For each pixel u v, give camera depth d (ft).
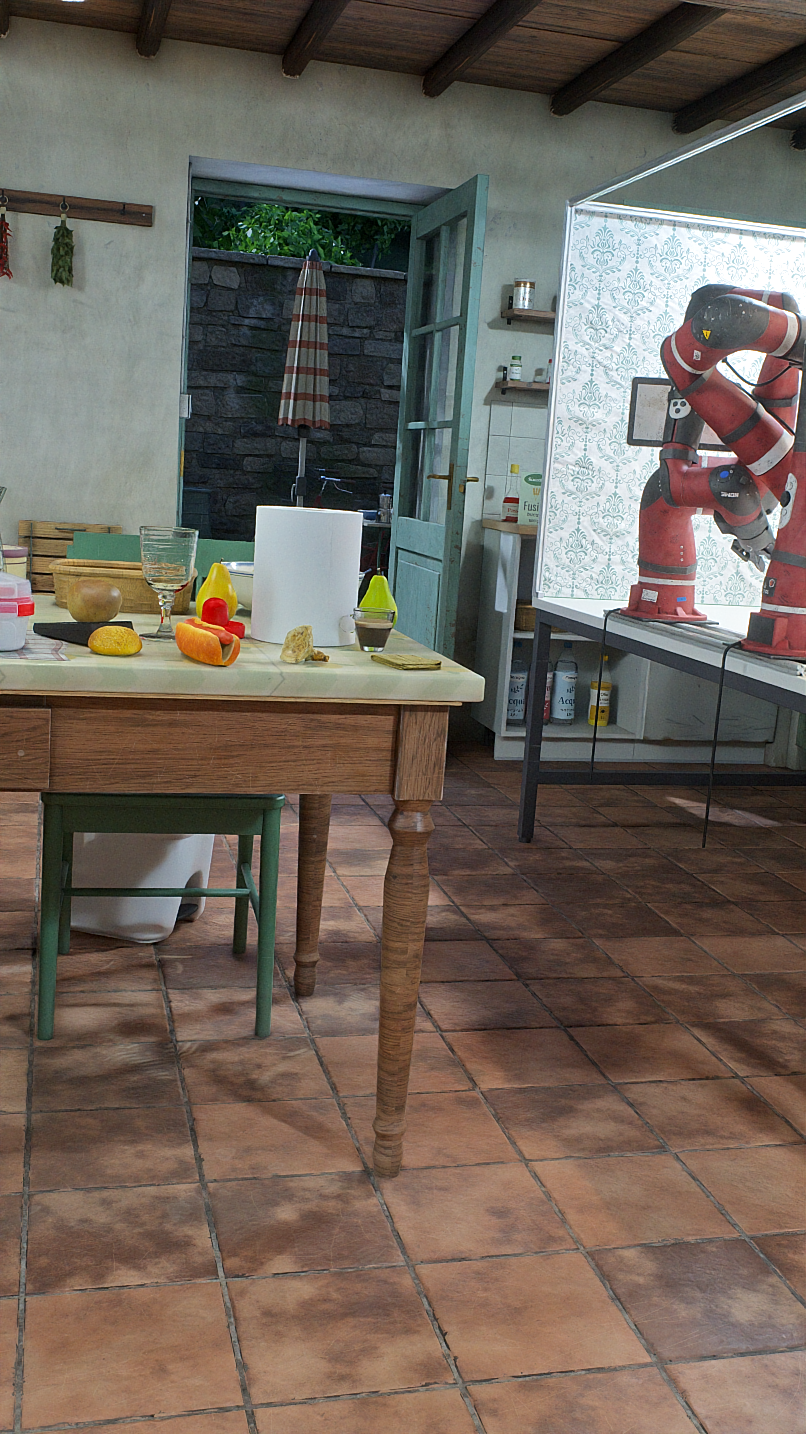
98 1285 5.764
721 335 8.789
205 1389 5.164
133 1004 8.713
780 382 9.813
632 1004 9.304
